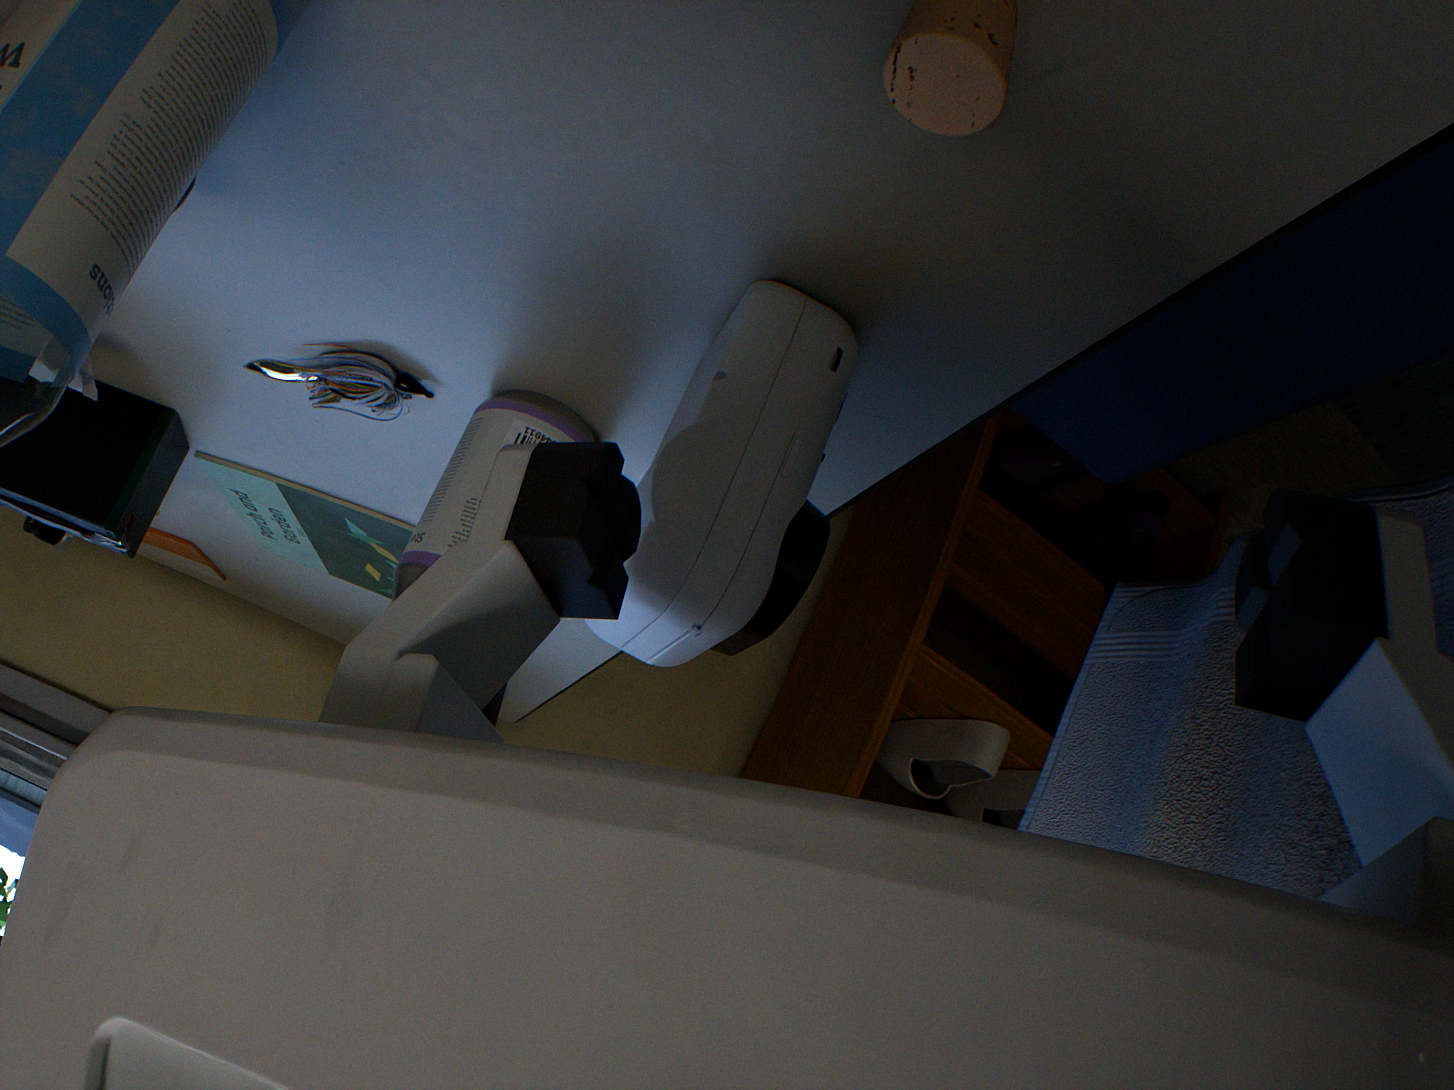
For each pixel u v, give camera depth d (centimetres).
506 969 7.6
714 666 118.0
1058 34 9.7
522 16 16.3
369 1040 8.2
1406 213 16.5
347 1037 8.3
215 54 15.9
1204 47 7.8
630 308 27.0
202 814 10.0
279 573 93.6
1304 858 27.6
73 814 11.3
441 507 37.2
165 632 121.2
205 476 70.0
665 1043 6.7
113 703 122.9
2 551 120.6
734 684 118.2
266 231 31.5
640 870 7.1
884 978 5.9
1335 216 19.4
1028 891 5.4
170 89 15.7
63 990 10.6
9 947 11.4
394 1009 8.1
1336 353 25.2
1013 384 20.1
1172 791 35.8
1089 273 14.8
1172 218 11.8
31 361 21.5
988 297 17.7
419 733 9.0
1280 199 9.4
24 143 14.9
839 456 28.9
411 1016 8.0
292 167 26.5
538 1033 7.3
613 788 7.5
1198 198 10.9
